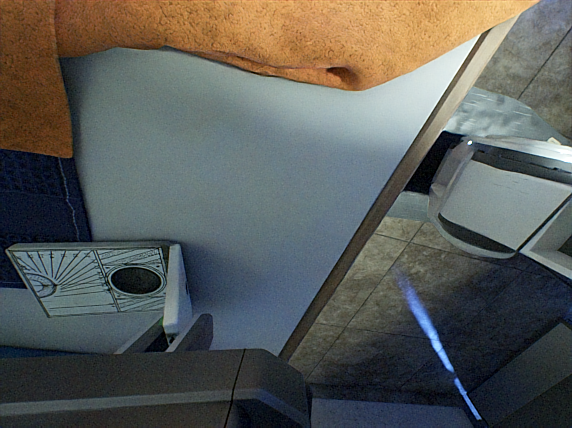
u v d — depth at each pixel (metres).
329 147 0.182
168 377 0.089
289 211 0.204
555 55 0.861
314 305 0.259
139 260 0.198
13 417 0.074
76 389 0.082
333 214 0.209
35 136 0.154
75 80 0.147
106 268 0.196
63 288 0.198
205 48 0.124
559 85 0.911
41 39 0.126
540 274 1.401
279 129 0.172
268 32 0.132
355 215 0.212
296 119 0.170
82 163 0.170
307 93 0.163
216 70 0.152
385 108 0.173
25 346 0.245
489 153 0.402
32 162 0.163
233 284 0.235
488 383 1.852
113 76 0.148
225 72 0.153
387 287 1.323
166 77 0.151
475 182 0.391
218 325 0.259
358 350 1.568
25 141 0.153
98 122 0.159
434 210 0.533
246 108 0.164
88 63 0.144
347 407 1.628
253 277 0.233
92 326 0.242
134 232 0.198
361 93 0.167
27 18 0.122
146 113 0.159
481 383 1.895
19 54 0.130
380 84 0.155
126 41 0.122
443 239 1.205
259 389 0.086
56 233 0.188
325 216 0.210
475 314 1.515
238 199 0.194
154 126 0.163
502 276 1.375
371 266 1.240
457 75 0.169
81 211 0.182
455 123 0.774
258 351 0.105
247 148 0.176
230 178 0.185
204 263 0.220
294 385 0.101
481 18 0.143
